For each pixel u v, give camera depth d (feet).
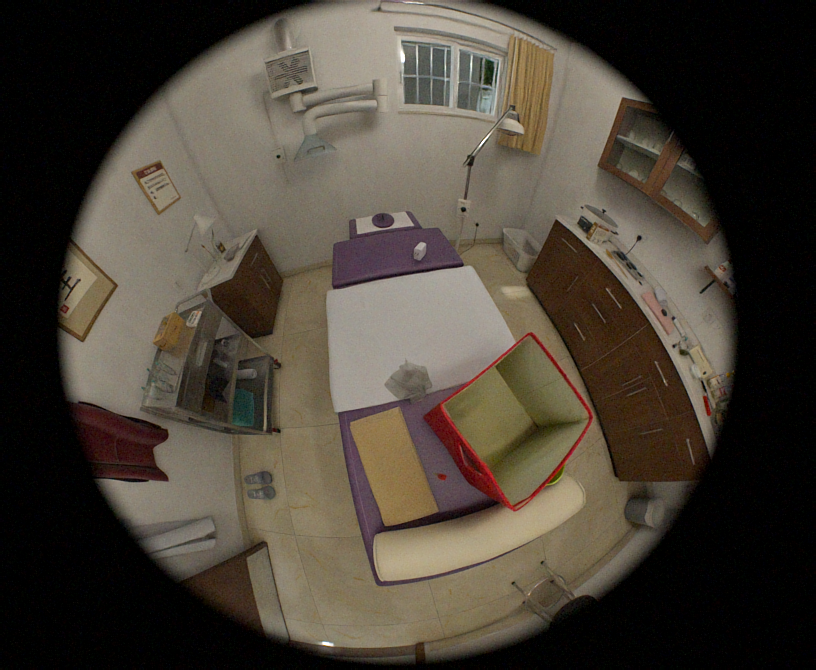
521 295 5.619
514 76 1.701
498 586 1.462
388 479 1.510
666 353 1.455
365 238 3.658
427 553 0.843
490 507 1.188
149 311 1.758
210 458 2.372
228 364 2.900
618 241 2.813
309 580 1.679
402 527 1.250
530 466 1.021
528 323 5.030
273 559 1.860
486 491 0.998
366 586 1.718
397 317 2.560
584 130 2.144
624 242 2.665
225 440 3.022
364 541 1.167
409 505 1.346
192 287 2.939
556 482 1.099
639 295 2.008
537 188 4.988
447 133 3.530
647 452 1.516
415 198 5.234
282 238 5.276
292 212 4.679
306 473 3.205
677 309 1.566
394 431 1.773
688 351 1.211
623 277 2.271
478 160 4.255
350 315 2.607
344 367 2.199
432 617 1.159
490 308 2.558
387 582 0.868
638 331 2.109
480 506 1.310
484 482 0.942
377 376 2.140
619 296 2.455
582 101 1.586
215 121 1.720
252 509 2.529
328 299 2.771
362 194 4.820
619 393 2.549
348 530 2.528
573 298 3.829
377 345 2.351
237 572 1.021
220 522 1.706
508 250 6.761
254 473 3.057
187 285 2.778
